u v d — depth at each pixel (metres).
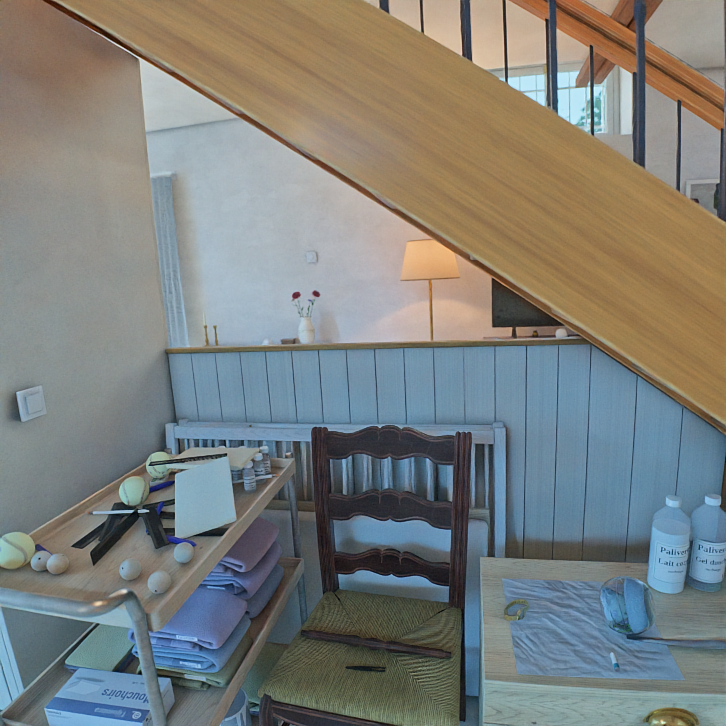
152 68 2.917
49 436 1.351
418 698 1.049
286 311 4.231
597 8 2.451
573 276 0.756
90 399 1.512
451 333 3.981
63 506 1.392
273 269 4.183
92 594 0.882
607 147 0.712
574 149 0.721
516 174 0.745
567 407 1.648
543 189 0.741
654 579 1.141
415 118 0.759
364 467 1.702
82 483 1.469
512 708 0.946
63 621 1.369
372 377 1.768
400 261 3.955
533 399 1.666
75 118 1.445
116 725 0.911
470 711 1.512
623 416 1.616
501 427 1.601
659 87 1.405
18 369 1.255
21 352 1.265
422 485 1.807
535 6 1.416
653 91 3.354
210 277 4.315
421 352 1.715
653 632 1.006
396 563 1.403
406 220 1.614
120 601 0.722
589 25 1.403
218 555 0.993
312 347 1.778
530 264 0.766
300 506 1.744
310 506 1.736
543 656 0.970
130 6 0.815
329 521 1.422
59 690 1.051
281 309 4.236
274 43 0.780
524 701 0.937
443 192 0.772
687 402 1.539
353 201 3.939
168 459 1.382
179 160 4.170
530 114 0.725
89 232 1.512
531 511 1.742
